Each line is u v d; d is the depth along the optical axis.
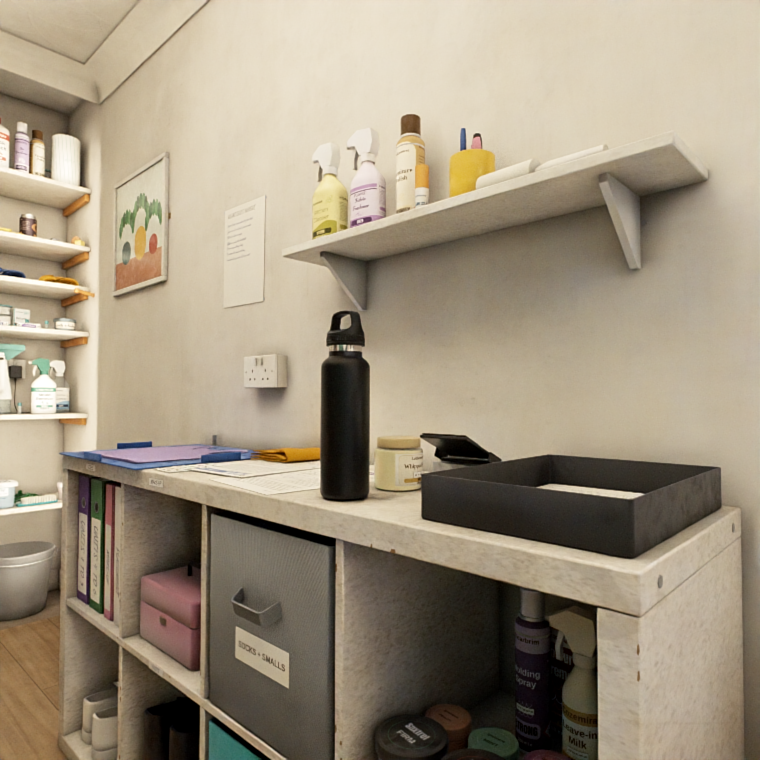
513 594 1.000
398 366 1.202
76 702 1.454
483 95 1.066
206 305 1.770
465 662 0.920
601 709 0.488
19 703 1.655
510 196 0.863
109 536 1.308
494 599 0.987
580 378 0.923
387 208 1.234
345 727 0.724
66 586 1.442
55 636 2.120
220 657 0.926
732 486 0.771
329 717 0.742
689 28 0.820
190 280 1.845
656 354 0.843
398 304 1.206
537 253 0.981
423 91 1.169
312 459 1.273
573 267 0.935
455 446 0.945
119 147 2.279
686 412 0.813
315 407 1.390
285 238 1.490
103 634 1.506
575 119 0.938
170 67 1.977
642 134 0.863
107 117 2.375
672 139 0.685
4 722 1.558
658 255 0.843
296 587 0.792
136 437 2.110
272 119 1.542
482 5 1.072
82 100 2.582
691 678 0.570
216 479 0.996
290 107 1.486
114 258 2.253
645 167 0.754
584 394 0.918
